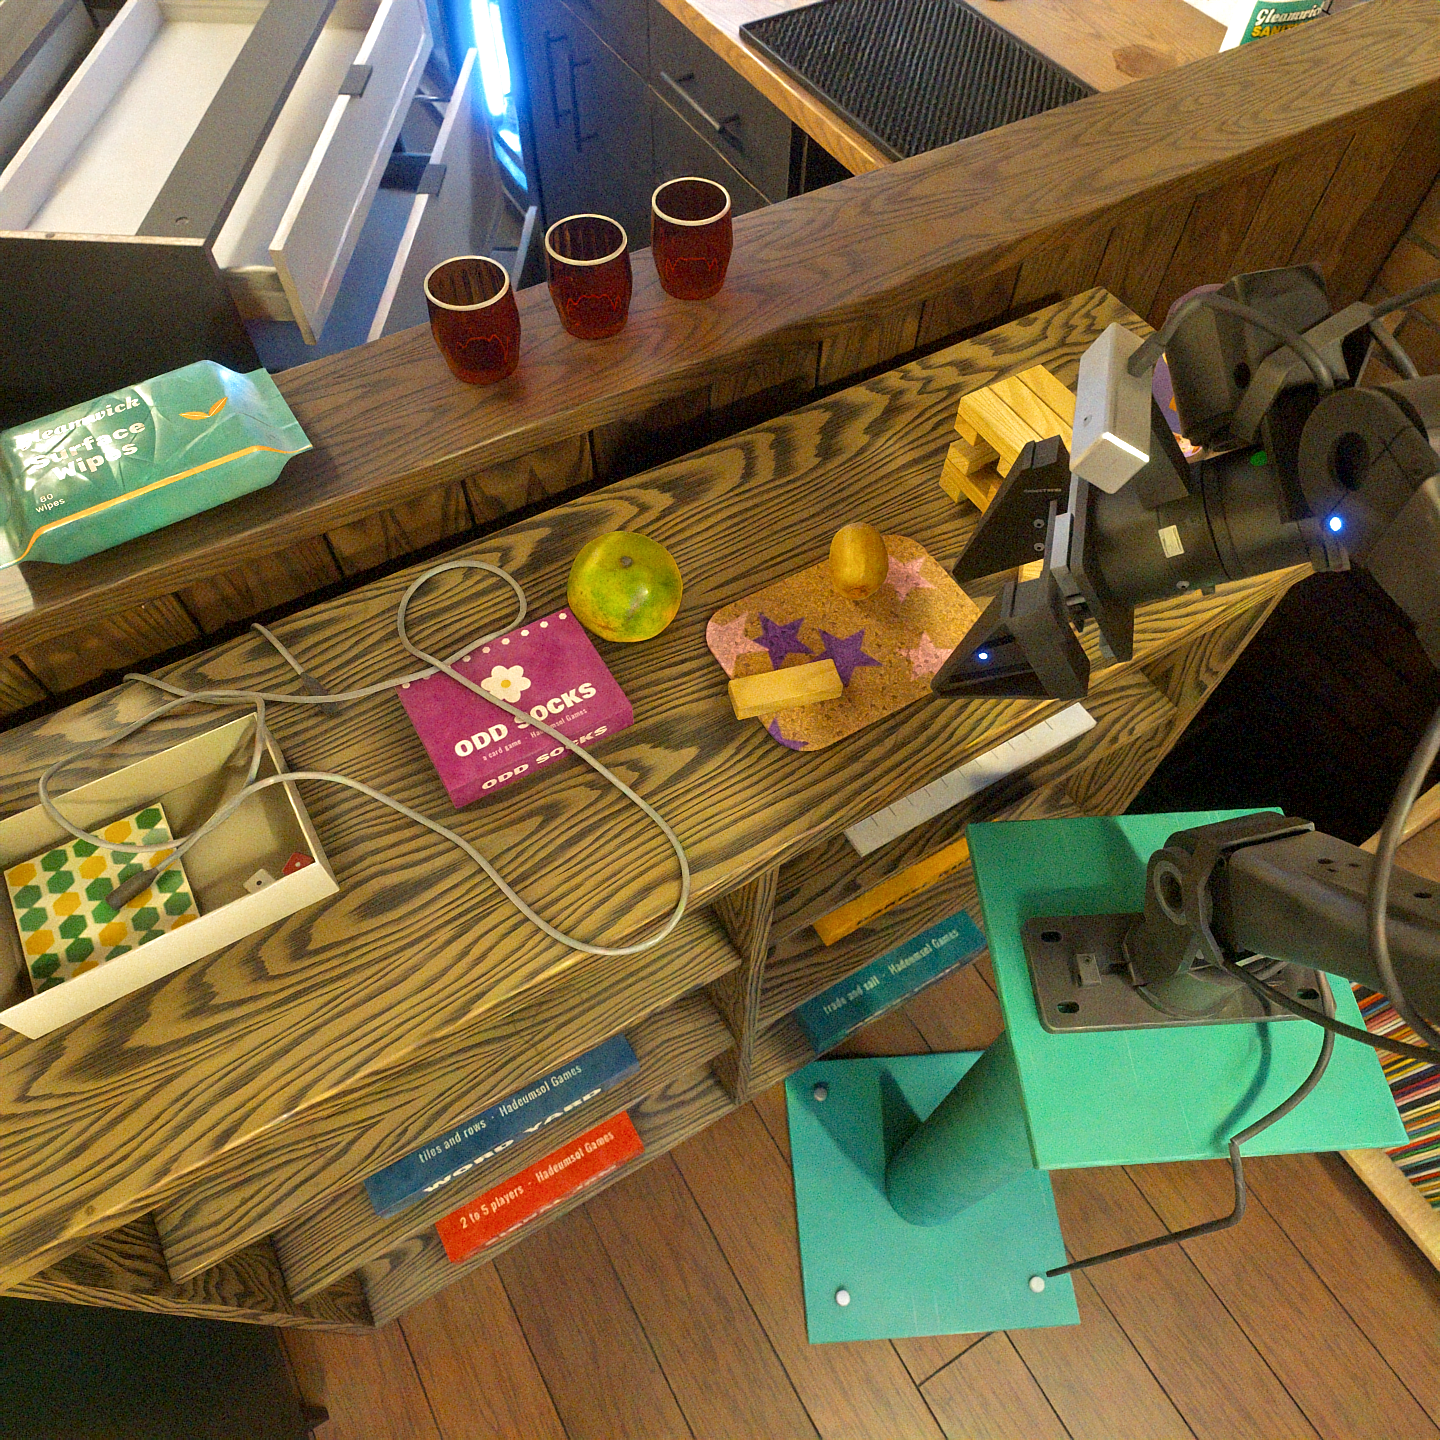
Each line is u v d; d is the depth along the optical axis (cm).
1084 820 74.6
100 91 162.4
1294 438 46.7
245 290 136.6
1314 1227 146.8
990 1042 159.9
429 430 79.3
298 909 64.0
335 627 75.6
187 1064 59.3
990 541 63.0
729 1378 136.5
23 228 147.0
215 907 64.0
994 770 105.8
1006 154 99.9
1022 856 73.0
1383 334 46.1
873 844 101.3
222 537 73.4
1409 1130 134.8
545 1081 112.6
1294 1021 67.1
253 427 72.7
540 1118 110.6
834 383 96.6
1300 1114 64.1
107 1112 57.9
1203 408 49.8
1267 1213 147.7
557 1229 145.5
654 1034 120.1
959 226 93.7
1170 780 183.8
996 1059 91.2
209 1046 59.8
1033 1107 64.1
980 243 92.5
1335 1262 144.6
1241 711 192.3
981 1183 112.1
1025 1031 66.6
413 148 285.7
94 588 70.9
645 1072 117.9
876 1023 161.2
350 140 149.1
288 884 61.4
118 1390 89.4
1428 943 43.3
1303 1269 144.0
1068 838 73.8
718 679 73.6
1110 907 71.1
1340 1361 138.4
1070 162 99.3
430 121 292.9
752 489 83.3
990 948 70.1
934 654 74.5
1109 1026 65.9
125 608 73.2
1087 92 128.0
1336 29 113.5
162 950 59.8
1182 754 181.5
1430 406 39.7
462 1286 141.7
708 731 71.3
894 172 98.1
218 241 146.4
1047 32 138.5
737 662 73.9
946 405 88.7
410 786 68.8
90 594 70.9
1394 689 162.2
